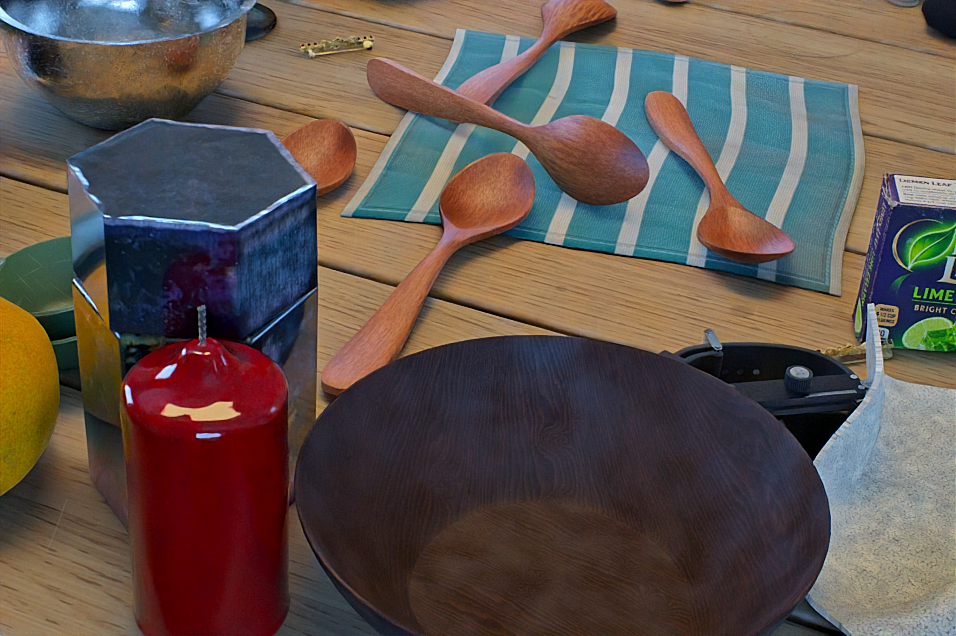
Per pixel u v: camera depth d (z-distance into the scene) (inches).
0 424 22.31
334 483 22.49
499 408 24.58
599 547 23.61
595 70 37.68
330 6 40.17
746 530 22.87
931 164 34.79
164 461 19.59
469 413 24.43
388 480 23.45
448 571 22.99
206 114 34.79
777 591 21.34
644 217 31.96
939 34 40.91
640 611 22.53
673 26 40.35
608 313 29.07
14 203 31.17
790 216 32.32
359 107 35.52
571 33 39.62
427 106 34.75
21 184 31.81
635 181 31.44
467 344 24.40
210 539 20.17
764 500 22.89
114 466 23.06
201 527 20.05
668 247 31.02
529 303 29.20
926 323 28.24
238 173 21.84
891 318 28.28
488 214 31.43
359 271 29.91
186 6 36.07
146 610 21.17
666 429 24.27
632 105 36.26
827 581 22.93
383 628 19.65
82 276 22.17
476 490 24.24
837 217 32.40
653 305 29.38
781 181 33.57
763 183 33.46
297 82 36.40
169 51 32.01
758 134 35.39
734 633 21.22
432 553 23.29
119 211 20.69
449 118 34.48
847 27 40.95
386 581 22.33
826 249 31.30
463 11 40.39
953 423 26.58
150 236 20.63
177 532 20.13
